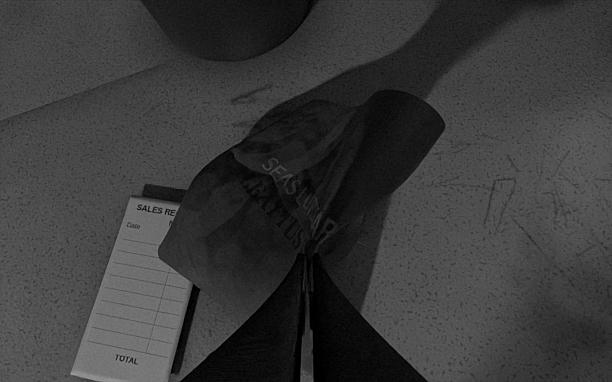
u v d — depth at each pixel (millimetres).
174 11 209
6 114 259
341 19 274
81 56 274
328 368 51
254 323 64
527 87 245
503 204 217
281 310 70
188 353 197
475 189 221
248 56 259
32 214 231
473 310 197
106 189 234
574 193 217
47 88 265
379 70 256
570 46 255
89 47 277
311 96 251
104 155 243
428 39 263
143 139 246
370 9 276
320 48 265
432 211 218
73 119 254
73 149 246
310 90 253
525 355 188
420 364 189
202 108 252
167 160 239
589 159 224
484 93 245
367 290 204
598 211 213
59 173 240
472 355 189
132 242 213
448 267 206
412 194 222
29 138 251
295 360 56
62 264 218
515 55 254
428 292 202
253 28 227
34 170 242
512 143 231
